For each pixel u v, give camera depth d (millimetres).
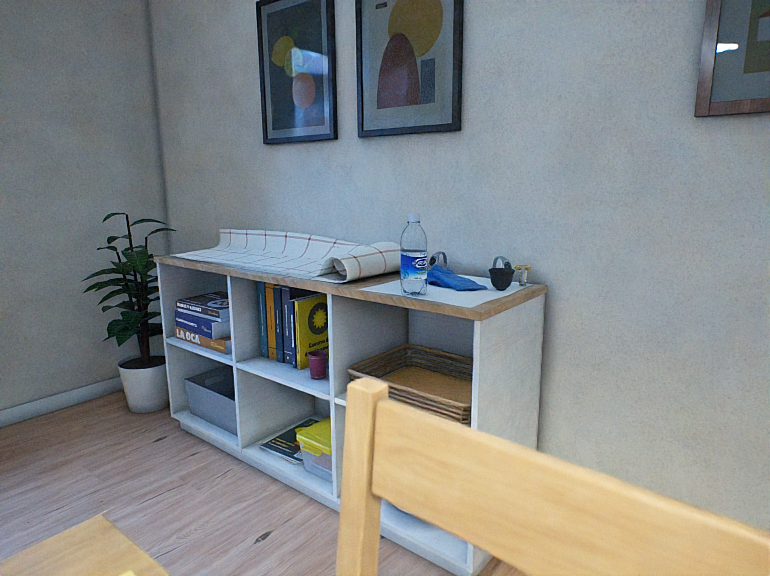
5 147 2249
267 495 1829
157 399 2493
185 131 2613
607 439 1514
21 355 2390
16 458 2084
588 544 351
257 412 2033
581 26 1381
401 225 1859
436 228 1768
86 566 464
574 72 1410
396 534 1577
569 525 358
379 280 1617
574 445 1580
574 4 1383
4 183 2261
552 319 1561
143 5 2626
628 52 1321
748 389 1274
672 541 317
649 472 1454
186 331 2164
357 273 1565
